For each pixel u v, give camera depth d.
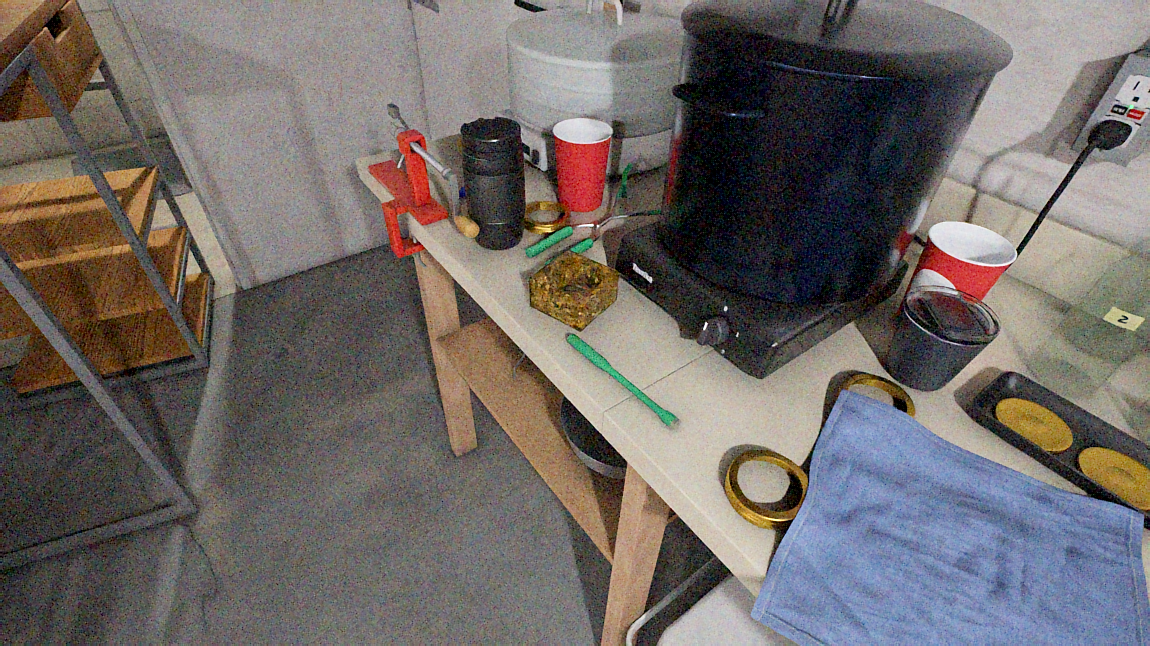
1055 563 0.476
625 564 0.878
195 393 1.734
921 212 0.563
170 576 1.320
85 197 1.652
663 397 0.605
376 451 1.595
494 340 1.291
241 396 1.730
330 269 2.222
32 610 1.257
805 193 0.517
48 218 1.564
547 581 1.336
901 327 0.598
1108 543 0.492
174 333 1.831
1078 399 0.620
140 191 1.686
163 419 1.657
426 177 0.841
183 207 2.528
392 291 2.130
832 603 0.448
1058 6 0.655
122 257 1.808
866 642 0.427
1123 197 0.673
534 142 0.928
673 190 0.633
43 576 1.312
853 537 0.490
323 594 1.300
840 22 0.497
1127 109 0.605
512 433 1.097
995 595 0.455
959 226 0.667
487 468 1.563
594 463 0.951
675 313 0.677
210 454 1.572
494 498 1.495
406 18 1.932
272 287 2.128
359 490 1.502
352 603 1.287
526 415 1.131
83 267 1.763
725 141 0.532
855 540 0.488
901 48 0.458
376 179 0.947
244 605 1.277
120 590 1.294
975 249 0.671
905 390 0.623
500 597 1.306
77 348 1.080
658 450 0.554
